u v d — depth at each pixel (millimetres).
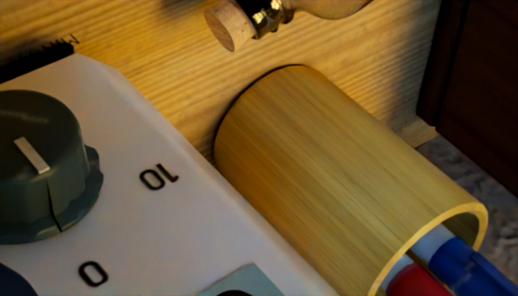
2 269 99
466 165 487
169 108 353
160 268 236
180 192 252
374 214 332
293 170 351
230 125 370
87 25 305
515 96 407
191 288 233
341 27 387
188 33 335
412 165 345
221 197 255
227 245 242
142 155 260
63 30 300
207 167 271
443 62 433
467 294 340
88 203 243
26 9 286
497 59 406
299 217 349
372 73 421
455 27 418
